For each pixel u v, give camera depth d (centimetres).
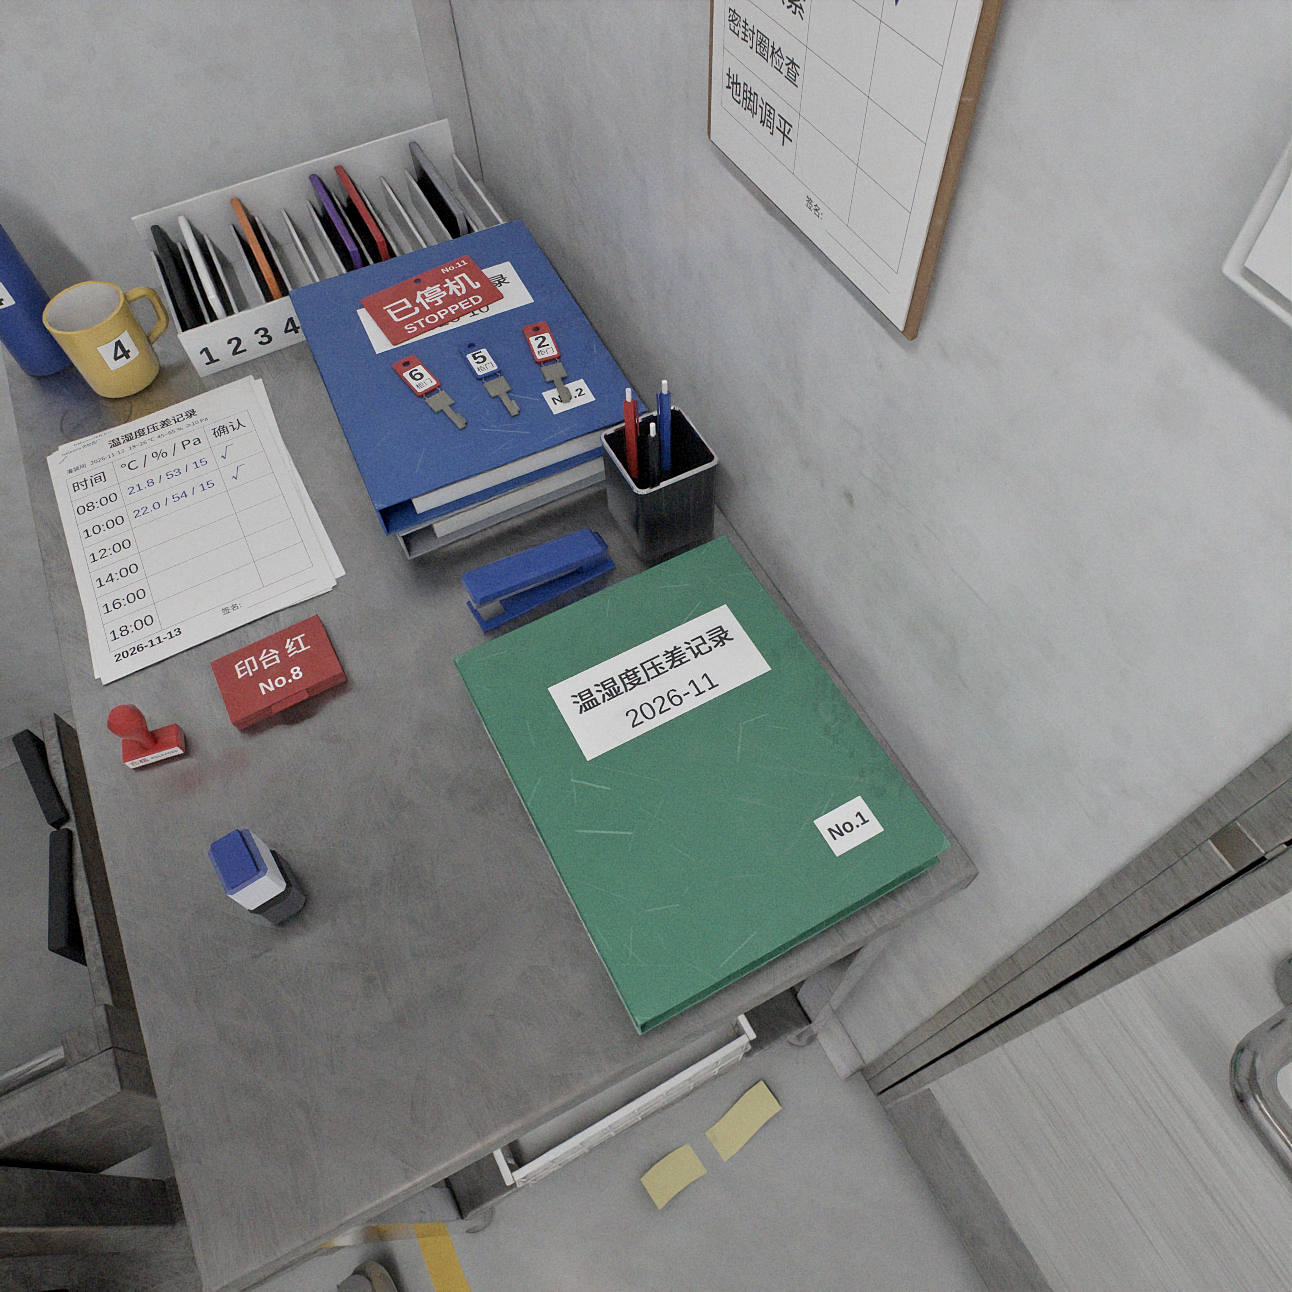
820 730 70.9
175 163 104.6
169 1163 128.9
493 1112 61.2
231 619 81.8
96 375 93.5
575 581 82.6
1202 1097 56.0
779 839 66.6
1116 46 33.6
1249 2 28.7
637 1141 129.1
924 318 50.6
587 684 73.5
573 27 75.9
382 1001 65.1
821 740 70.5
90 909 101.3
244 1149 60.4
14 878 150.8
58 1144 89.2
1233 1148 55.1
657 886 65.1
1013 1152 89.9
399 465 81.0
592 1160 128.0
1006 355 46.0
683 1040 64.0
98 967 98.1
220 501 88.8
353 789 73.4
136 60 95.1
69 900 101.4
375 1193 58.9
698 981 61.8
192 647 80.6
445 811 72.3
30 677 153.0
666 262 78.9
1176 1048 56.5
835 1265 120.8
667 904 64.5
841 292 56.9
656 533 80.9
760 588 77.8
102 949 99.2
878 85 43.9
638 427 77.8
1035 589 51.6
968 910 77.3
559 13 77.2
